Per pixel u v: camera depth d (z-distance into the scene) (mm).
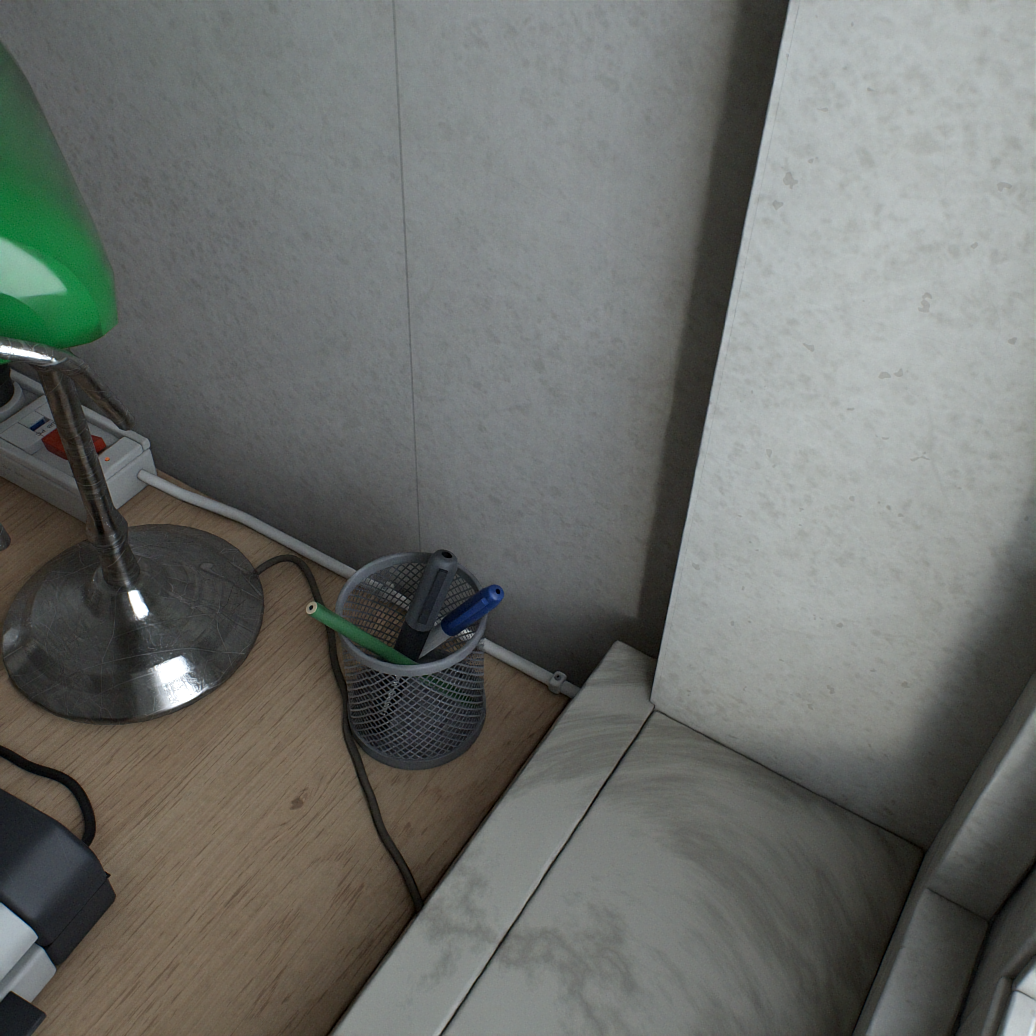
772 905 538
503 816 565
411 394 661
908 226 371
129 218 706
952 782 522
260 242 651
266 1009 561
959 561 443
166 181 664
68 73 652
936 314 385
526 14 469
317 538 821
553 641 738
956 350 389
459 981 509
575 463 620
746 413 455
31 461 767
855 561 472
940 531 439
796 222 392
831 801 580
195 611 698
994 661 464
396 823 632
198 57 588
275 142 595
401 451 701
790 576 498
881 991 461
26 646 689
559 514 655
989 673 470
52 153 472
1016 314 370
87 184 708
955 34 329
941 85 339
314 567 760
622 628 689
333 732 672
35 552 762
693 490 498
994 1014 407
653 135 471
